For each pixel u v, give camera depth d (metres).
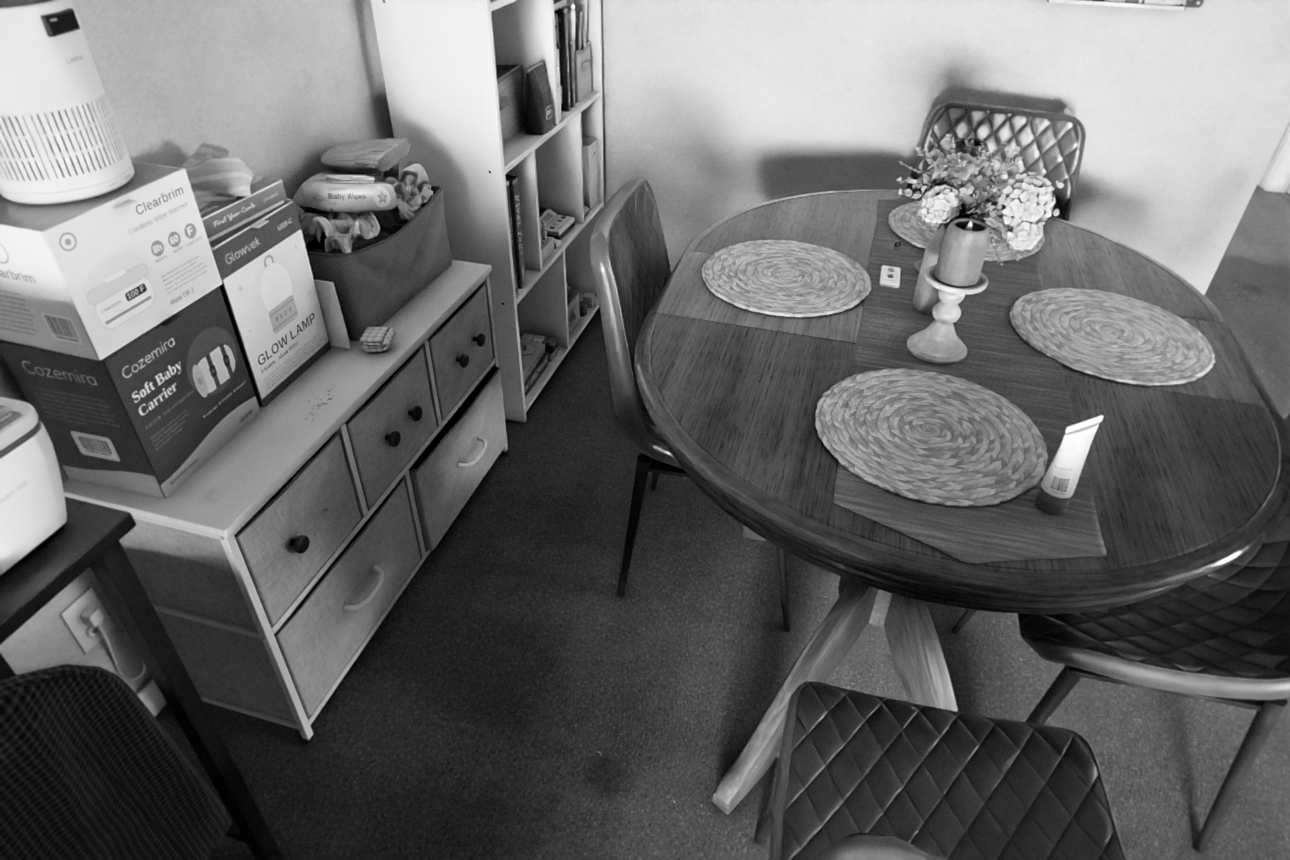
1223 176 2.368
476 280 2.002
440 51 1.940
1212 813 1.453
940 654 1.540
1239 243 3.733
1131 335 1.533
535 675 1.807
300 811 1.554
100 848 0.757
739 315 1.589
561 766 1.635
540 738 1.684
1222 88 2.247
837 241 1.876
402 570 1.915
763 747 1.548
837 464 1.225
